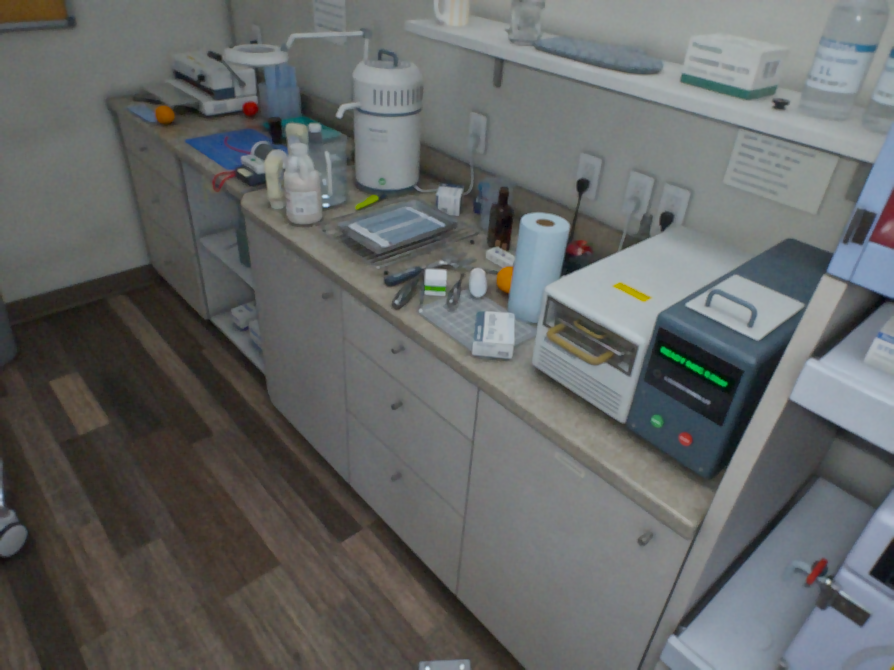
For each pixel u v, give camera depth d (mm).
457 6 1642
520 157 1886
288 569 1940
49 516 2048
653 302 1182
